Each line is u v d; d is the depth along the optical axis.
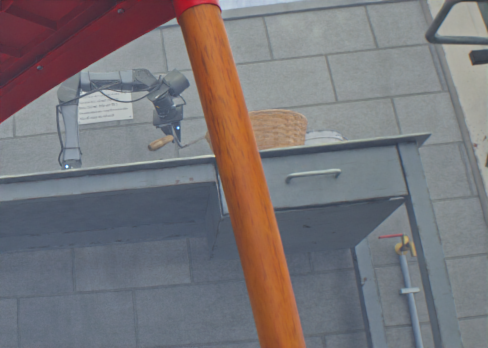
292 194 1.547
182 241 2.213
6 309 2.253
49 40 0.911
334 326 2.006
